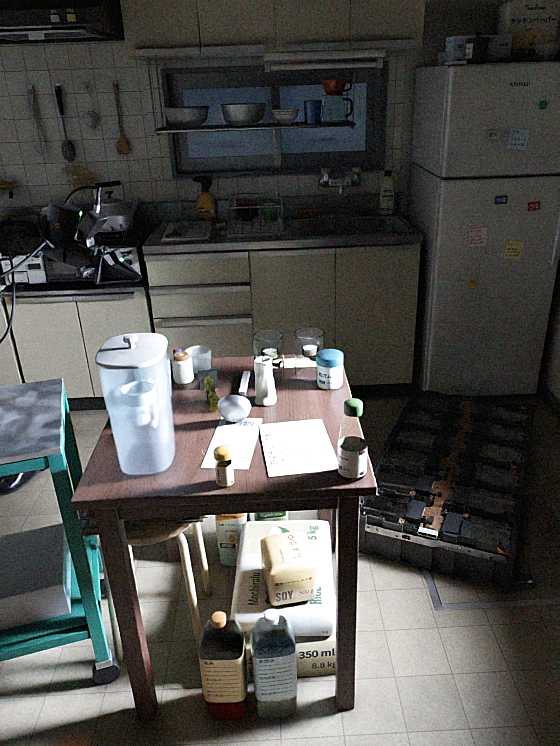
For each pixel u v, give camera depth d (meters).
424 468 2.218
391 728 1.487
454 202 2.501
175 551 2.003
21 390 1.550
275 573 1.517
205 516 1.531
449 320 2.727
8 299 2.707
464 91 2.321
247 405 1.410
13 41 2.727
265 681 1.455
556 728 1.473
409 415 2.574
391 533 1.939
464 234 2.560
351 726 1.494
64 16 2.219
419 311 2.949
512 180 2.471
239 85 2.902
